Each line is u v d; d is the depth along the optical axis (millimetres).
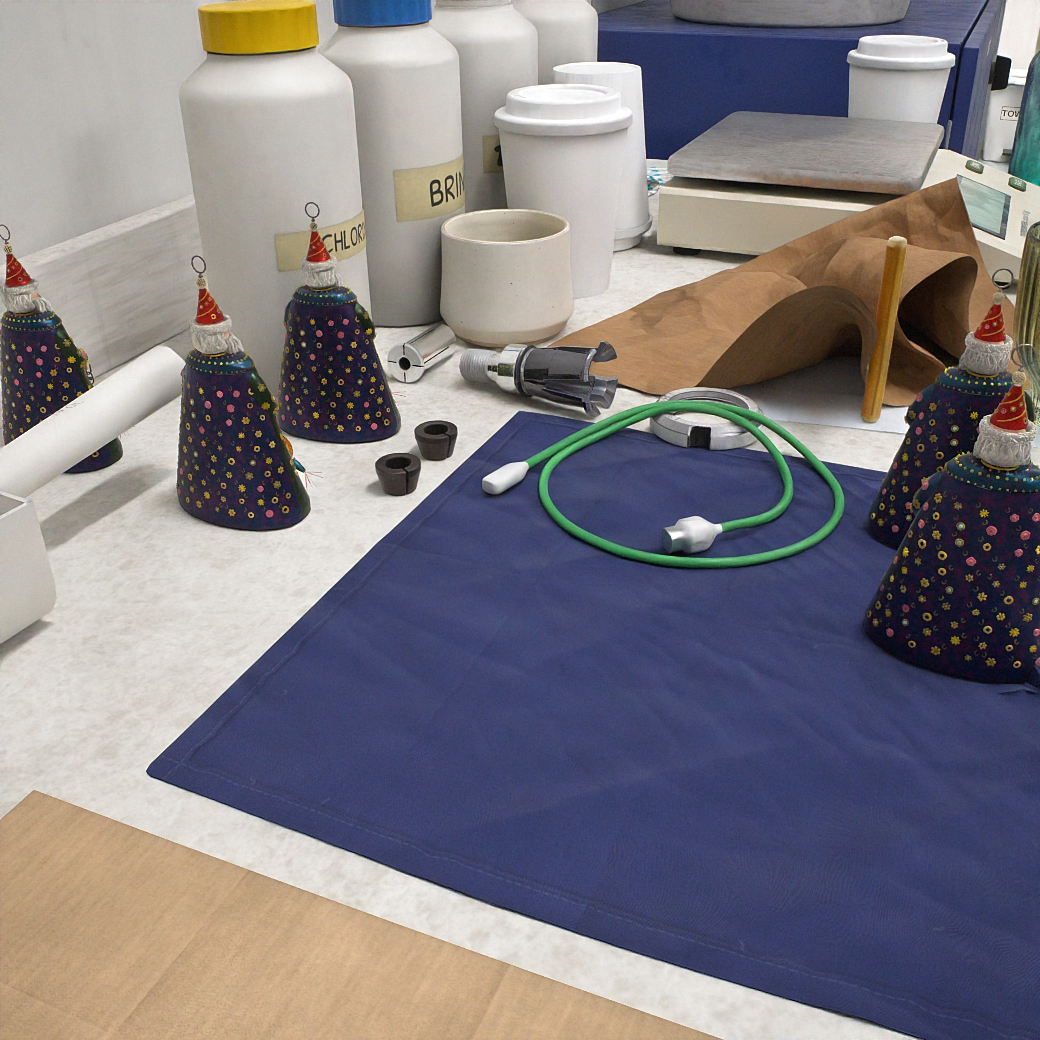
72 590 458
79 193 647
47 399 535
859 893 311
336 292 548
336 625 431
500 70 759
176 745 372
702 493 519
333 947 295
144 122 685
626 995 285
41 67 603
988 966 289
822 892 312
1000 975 286
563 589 448
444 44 668
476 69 755
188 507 508
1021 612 379
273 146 552
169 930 300
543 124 699
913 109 958
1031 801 341
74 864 321
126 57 660
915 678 395
